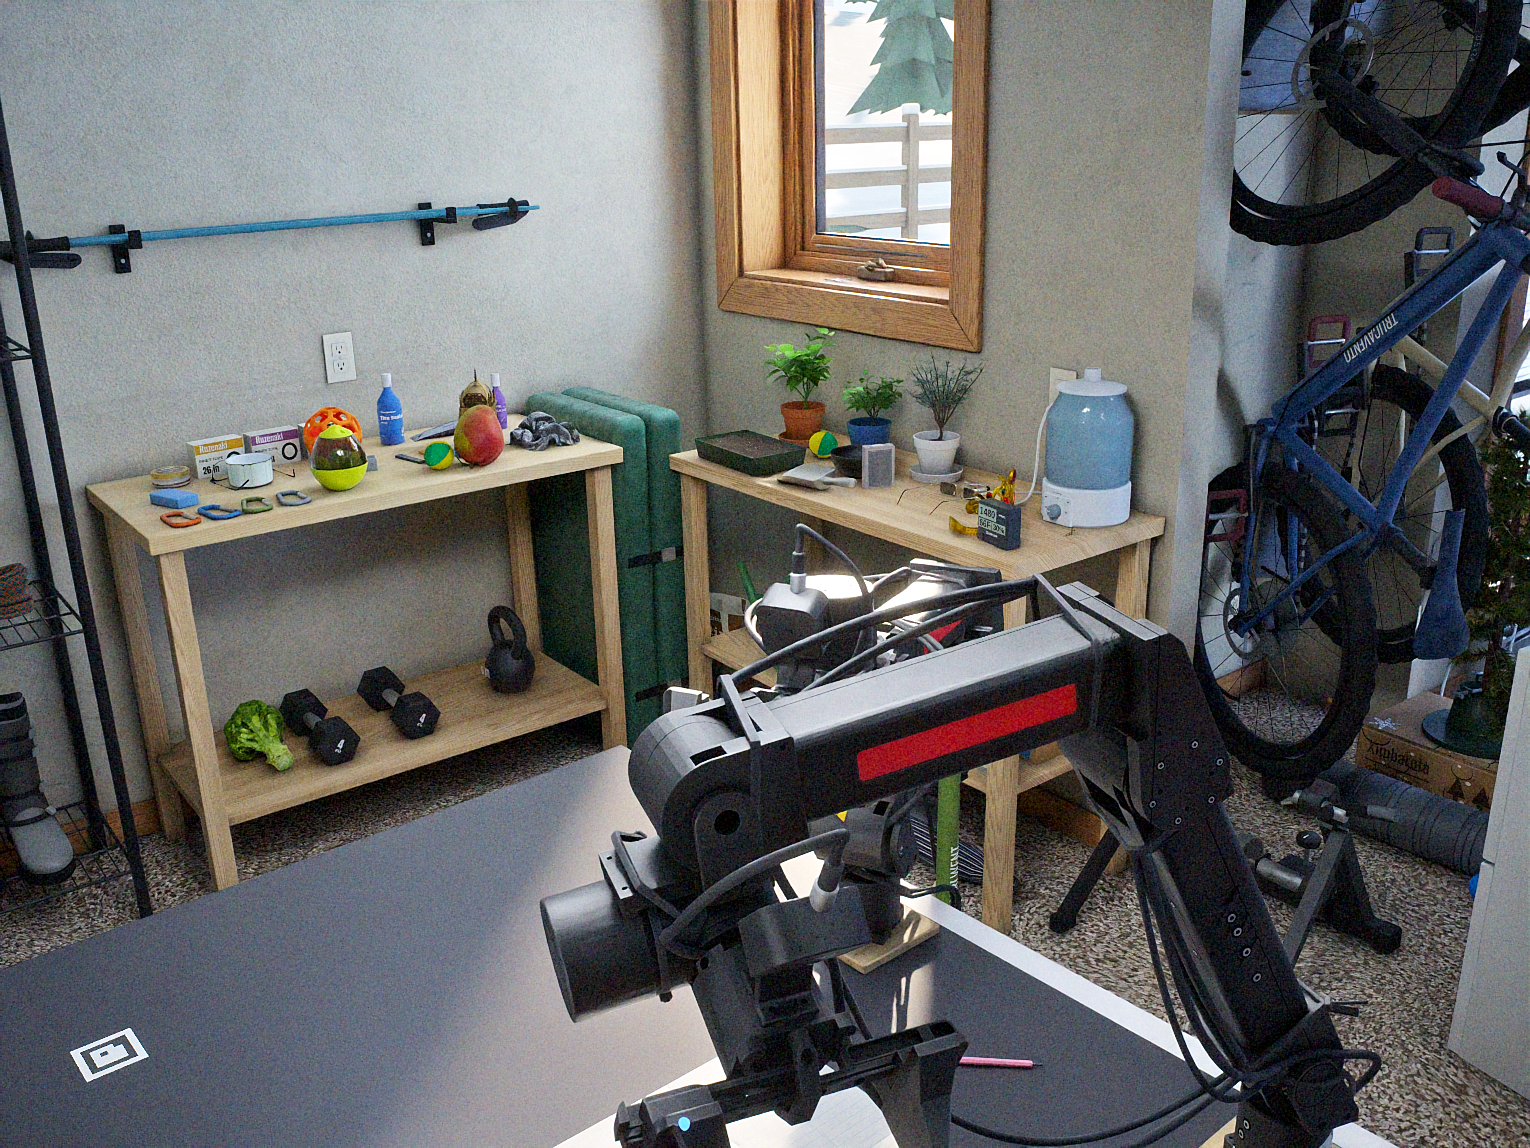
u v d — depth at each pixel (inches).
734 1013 24.72
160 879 118.13
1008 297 114.66
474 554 140.09
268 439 119.22
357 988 44.57
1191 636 111.40
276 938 47.37
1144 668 26.90
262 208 118.70
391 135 124.13
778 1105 24.44
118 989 44.63
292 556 128.19
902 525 105.74
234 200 117.08
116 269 112.25
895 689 26.62
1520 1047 88.10
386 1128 38.30
